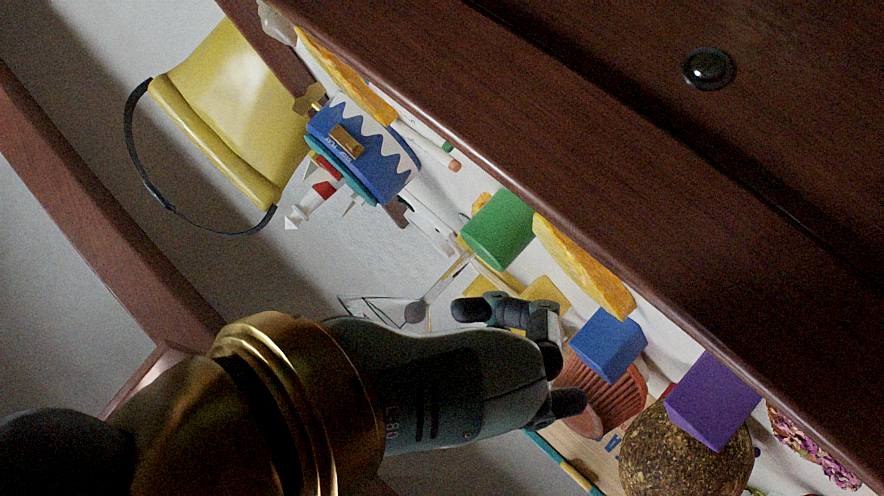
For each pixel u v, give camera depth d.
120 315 1.021
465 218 0.604
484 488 0.937
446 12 0.304
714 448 0.304
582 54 0.293
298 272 0.992
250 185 0.722
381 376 0.183
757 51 0.273
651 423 0.369
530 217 0.375
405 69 0.297
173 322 0.825
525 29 0.305
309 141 0.522
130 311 0.824
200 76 0.716
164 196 0.724
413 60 0.298
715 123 0.266
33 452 0.110
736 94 0.268
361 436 0.157
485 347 0.204
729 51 0.276
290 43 0.432
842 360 0.210
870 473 0.194
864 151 0.246
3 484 0.103
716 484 0.335
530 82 0.279
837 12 0.271
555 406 0.255
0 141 0.843
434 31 0.301
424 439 0.195
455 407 0.194
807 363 0.213
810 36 0.270
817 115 0.256
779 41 0.272
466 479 0.941
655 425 0.366
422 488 0.946
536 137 0.269
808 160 0.250
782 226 0.232
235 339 0.163
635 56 0.286
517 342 0.212
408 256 0.966
